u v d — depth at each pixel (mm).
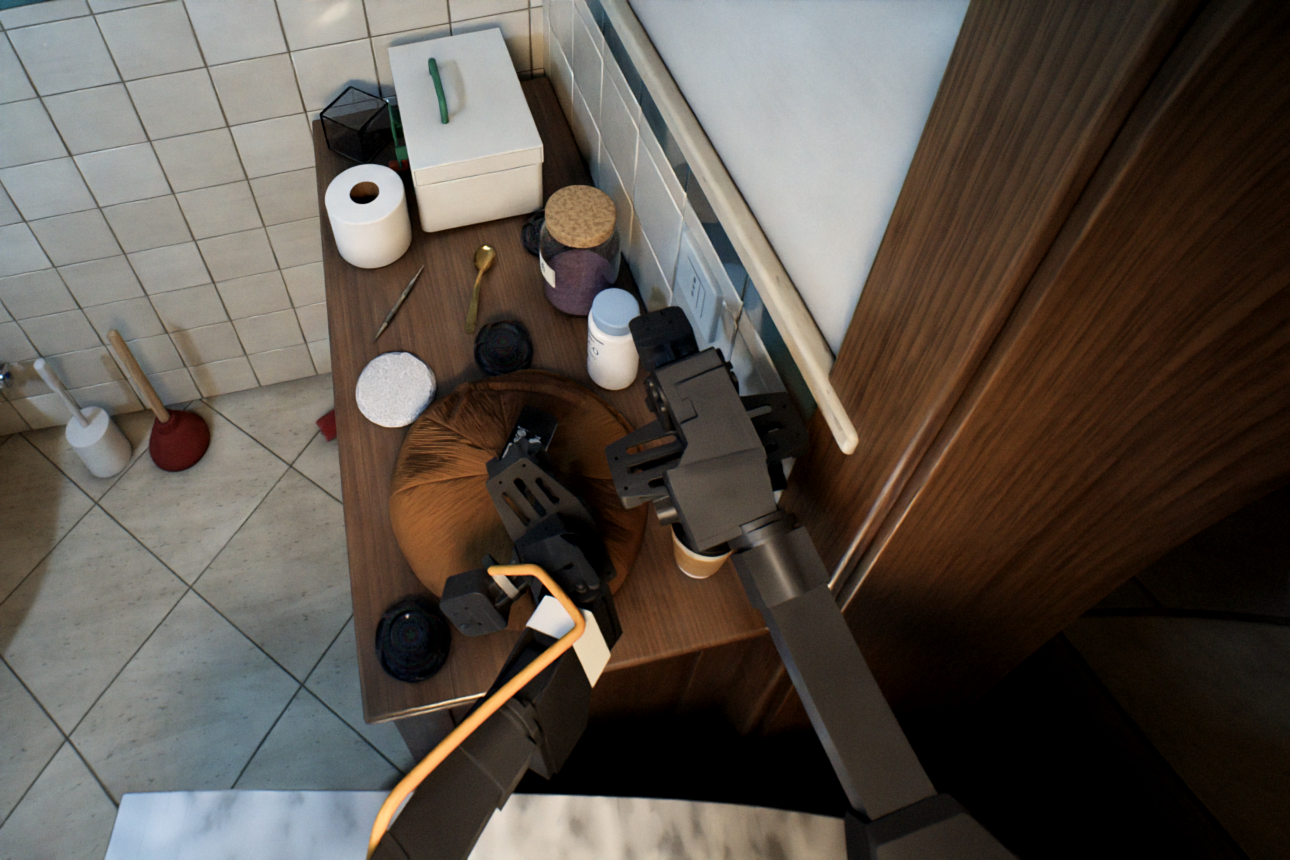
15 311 1691
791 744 1028
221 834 825
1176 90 317
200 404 1981
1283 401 516
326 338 1919
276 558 1709
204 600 1662
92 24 1302
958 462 522
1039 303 408
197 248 1661
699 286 857
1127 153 342
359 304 1157
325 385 1986
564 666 581
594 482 881
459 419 939
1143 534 663
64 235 1578
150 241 1626
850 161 563
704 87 796
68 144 1443
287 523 1760
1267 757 1428
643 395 1022
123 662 1587
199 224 1618
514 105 1212
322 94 1464
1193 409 518
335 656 1565
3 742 1520
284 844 814
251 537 1745
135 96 1402
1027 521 620
